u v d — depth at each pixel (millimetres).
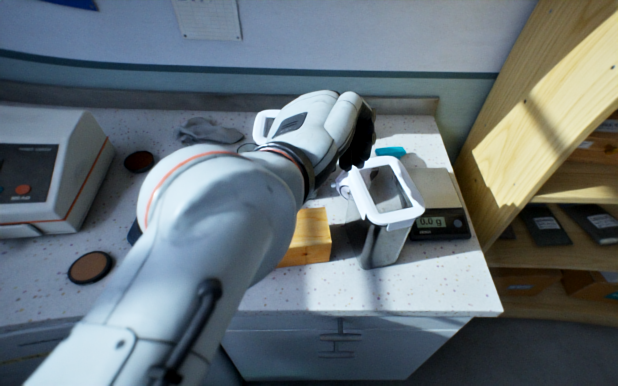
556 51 754
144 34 873
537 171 797
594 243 1191
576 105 695
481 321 1560
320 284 699
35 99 1009
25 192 690
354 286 699
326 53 916
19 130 738
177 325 162
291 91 1006
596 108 654
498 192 954
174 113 1026
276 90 1003
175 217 180
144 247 190
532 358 1478
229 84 986
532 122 817
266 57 923
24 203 686
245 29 864
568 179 884
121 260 719
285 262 699
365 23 857
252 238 202
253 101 1013
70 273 687
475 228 1082
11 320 650
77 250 731
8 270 706
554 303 1465
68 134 738
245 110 1038
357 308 670
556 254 1156
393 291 695
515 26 874
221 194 190
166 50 905
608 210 1283
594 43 673
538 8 820
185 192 185
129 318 160
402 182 622
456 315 697
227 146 945
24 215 691
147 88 994
